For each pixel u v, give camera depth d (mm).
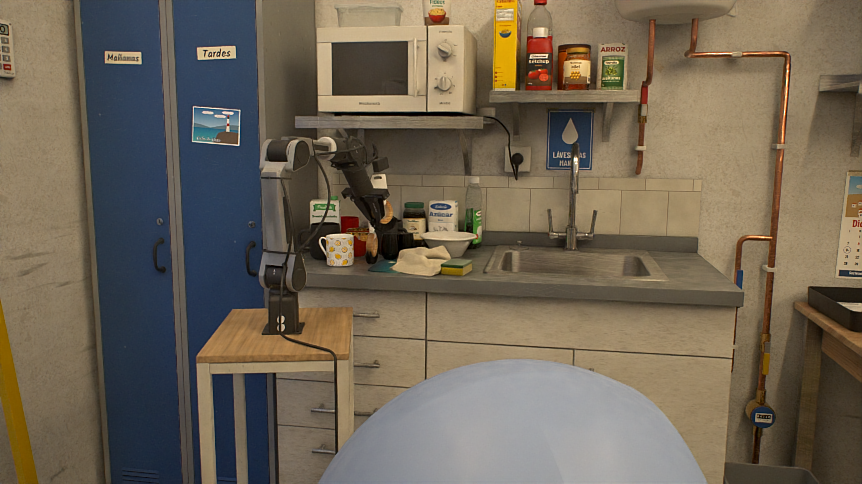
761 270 2275
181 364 2194
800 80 2173
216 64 2030
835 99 2163
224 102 2043
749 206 2253
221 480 2229
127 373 2234
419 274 1896
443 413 591
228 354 1433
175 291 2161
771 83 2189
